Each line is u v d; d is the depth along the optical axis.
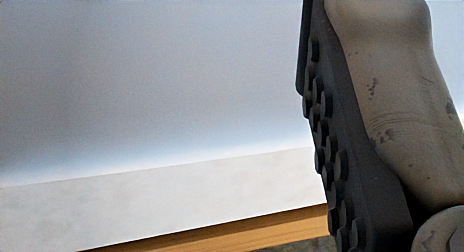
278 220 0.248
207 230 0.243
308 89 0.108
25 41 0.147
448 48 0.159
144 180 0.222
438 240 0.082
